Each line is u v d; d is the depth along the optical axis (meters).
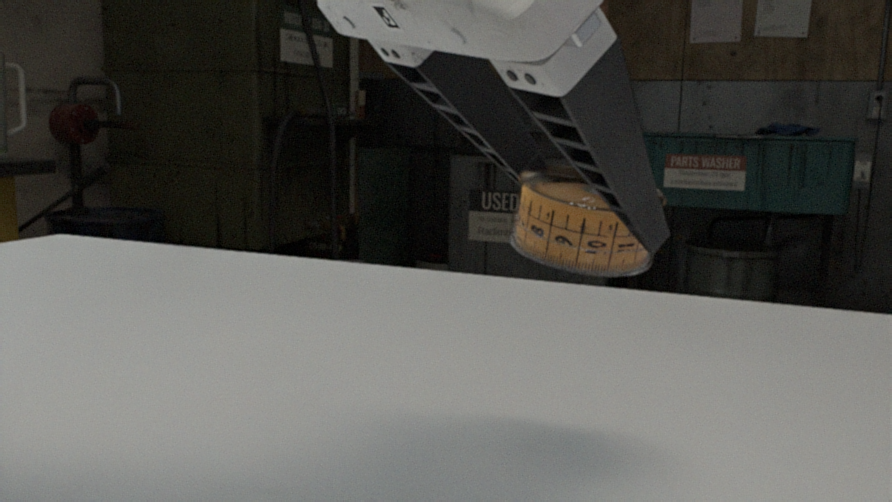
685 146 3.175
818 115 3.568
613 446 0.391
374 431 0.403
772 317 0.664
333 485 0.343
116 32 2.840
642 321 0.640
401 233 3.945
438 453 0.378
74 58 2.867
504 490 0.342
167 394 0.449
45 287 0.715
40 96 2.746
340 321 0.619
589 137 0.256
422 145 4.263
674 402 0.455
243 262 0.859
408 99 4.254
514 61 0.244
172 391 0.454
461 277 0.803
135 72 2.836
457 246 3.539
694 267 3.377
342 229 2.983
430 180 4.275
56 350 0.527
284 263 0.858
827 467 0.372
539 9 0.213
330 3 0.304
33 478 0.343
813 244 3.651
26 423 0.403
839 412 0.445
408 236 4.087
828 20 3.501
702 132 3.753
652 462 0.373
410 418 0.421
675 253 3.875
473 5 0.219
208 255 0.897
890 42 3.430
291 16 2.832
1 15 2.584
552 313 0.660
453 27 0.237
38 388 0.454
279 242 2.876
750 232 3.740
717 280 3.293
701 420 0.428
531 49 0.218
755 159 3.090
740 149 3.104
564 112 0.257
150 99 2.829
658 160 3.220
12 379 0.468
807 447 0.395
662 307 0.691
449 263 3.566
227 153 2.746
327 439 0.391
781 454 0.386
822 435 0.411
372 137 3.955
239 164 2.731
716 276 3.294
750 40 3.624
